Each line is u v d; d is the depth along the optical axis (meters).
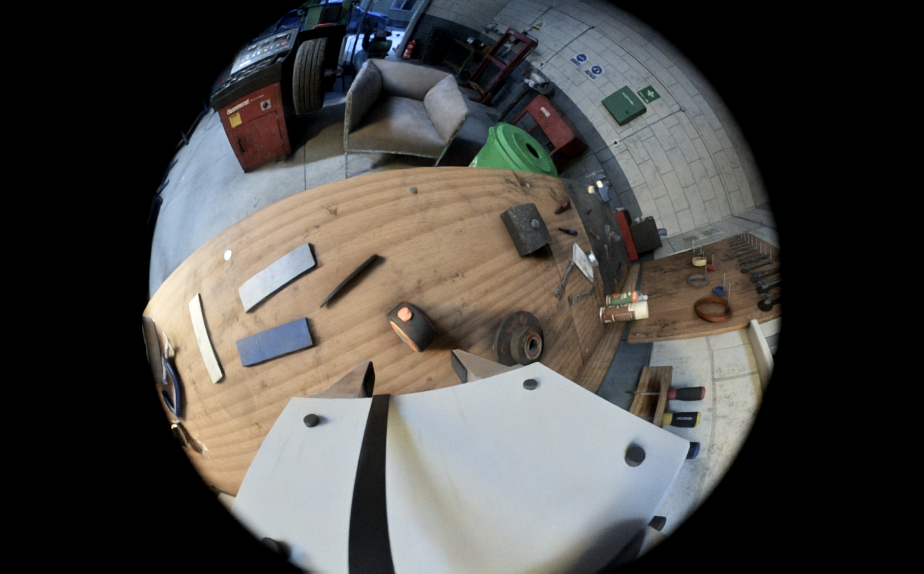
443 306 0.314
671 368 0.246
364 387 0.089
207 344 0.085
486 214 0.398
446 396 0.063
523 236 0.384
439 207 0.343
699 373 0.160
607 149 1.416
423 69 0.704
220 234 0.121
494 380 0.072
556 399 0.053
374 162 1.184
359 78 0.458
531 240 0.392
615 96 0.839
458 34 1.295
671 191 0.972
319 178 0.957
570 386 0.059
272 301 0.180
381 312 0.264
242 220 0.152
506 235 0.415
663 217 1.187
